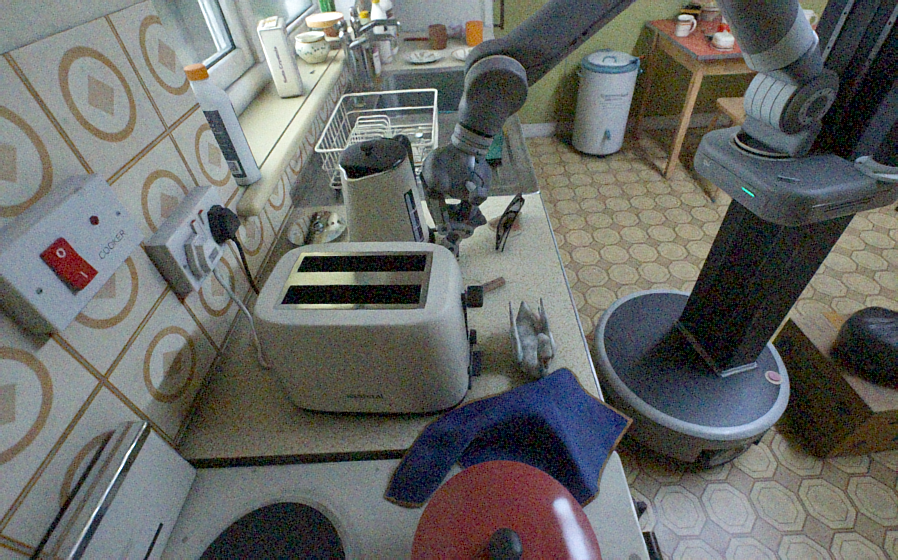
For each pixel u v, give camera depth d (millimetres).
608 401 1401
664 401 1279
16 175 390
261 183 806
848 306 1852
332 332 482
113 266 455
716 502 1306
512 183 1059
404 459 542
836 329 1399
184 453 573
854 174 806
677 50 2479
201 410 620
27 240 368
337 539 483
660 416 1248
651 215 2418
